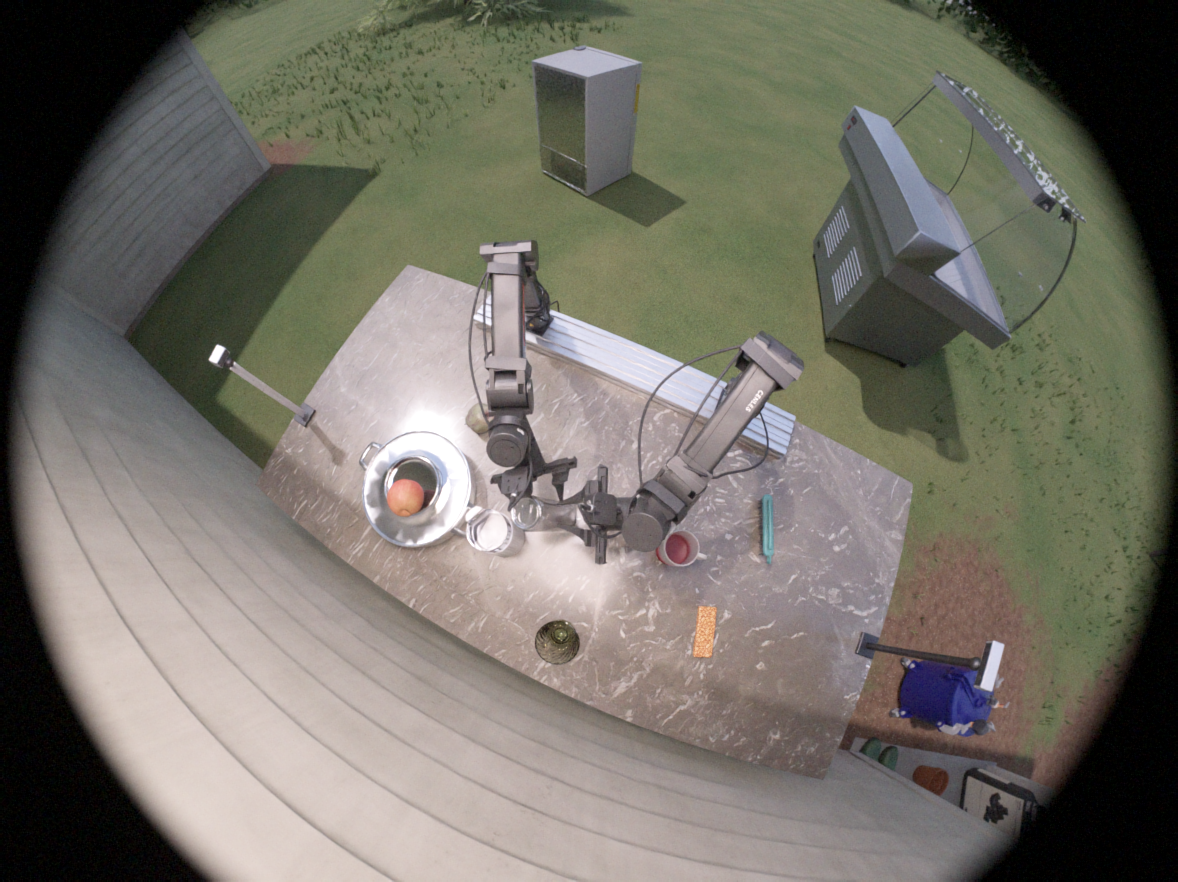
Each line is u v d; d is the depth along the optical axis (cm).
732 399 53.3
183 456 93.7
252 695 32.5
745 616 81.9
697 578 85.0
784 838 47.5
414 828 27.8
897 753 118.1
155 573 37.4
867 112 132.1
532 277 67.0
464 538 87.3
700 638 79.0
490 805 37.9
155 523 48.7
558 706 87.8
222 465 118.7
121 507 43.7
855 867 37.9
